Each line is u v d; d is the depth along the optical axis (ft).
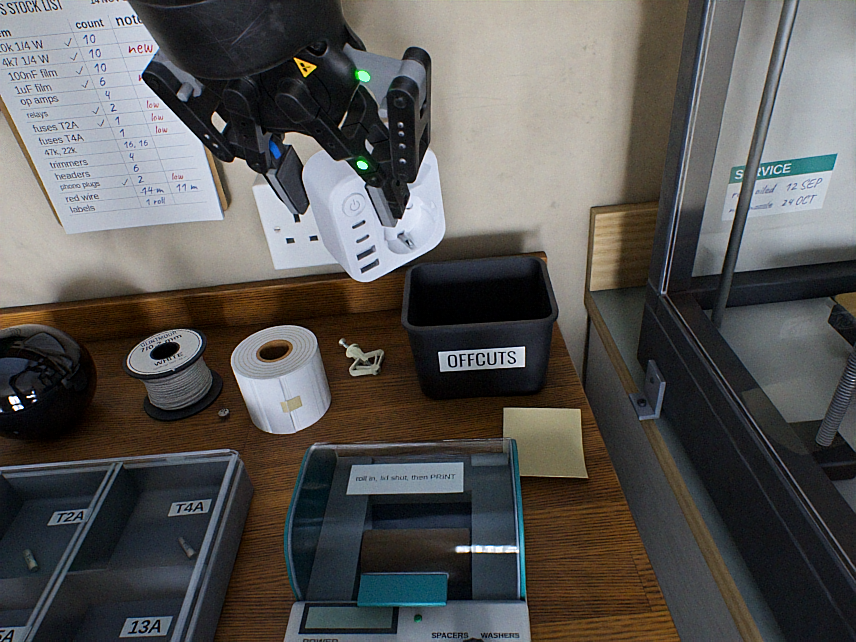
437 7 1.612
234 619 1.242
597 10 1.640
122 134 1.683
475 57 1.692
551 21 1.649
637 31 1.678
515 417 1.602
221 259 2.016
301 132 0.922
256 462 1.589
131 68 1.584
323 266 2.056
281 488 1.511
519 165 1.887
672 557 1.595
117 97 1.624
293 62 0.787
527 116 1.798
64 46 1.544
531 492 1.435
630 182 1.944
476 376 1.650
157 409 1.780
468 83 1.732
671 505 1.562
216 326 2.111
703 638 1.442
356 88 0.819
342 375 1.849
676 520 1.538
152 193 1.786
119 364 1.994
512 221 2.000
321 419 1.700
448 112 1.777
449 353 1.593
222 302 2.055
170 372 1.656
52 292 2.051
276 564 1.337
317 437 1.644
